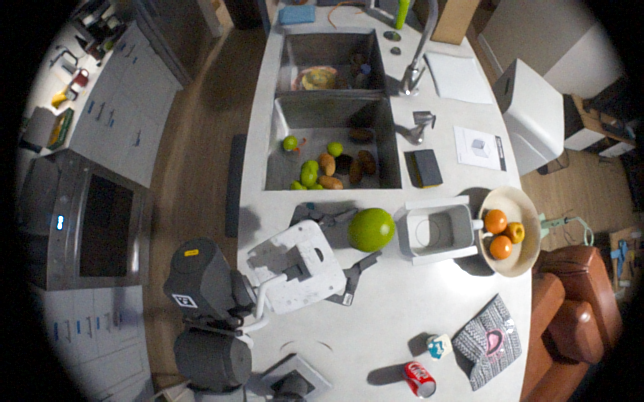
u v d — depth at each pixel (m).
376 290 0.561
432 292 0.557
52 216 0.587
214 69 1.885
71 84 0.797
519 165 0.994
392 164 0.728
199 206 1.541
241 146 1.647
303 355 0.514
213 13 1.764
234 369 0.165
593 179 1.647
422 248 0.442
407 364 0.496
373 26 0.813
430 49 0.784
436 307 0.546
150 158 1.478
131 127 1.218
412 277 0.569
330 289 0.269
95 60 0.857
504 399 0.446
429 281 0.565
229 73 1.861
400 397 0.476
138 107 1.259
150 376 1.154
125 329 1.014
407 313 0.544
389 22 0.826
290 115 0.853
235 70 1.869
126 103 1.130
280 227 0.600
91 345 0.690
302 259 0.211
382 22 0.824
